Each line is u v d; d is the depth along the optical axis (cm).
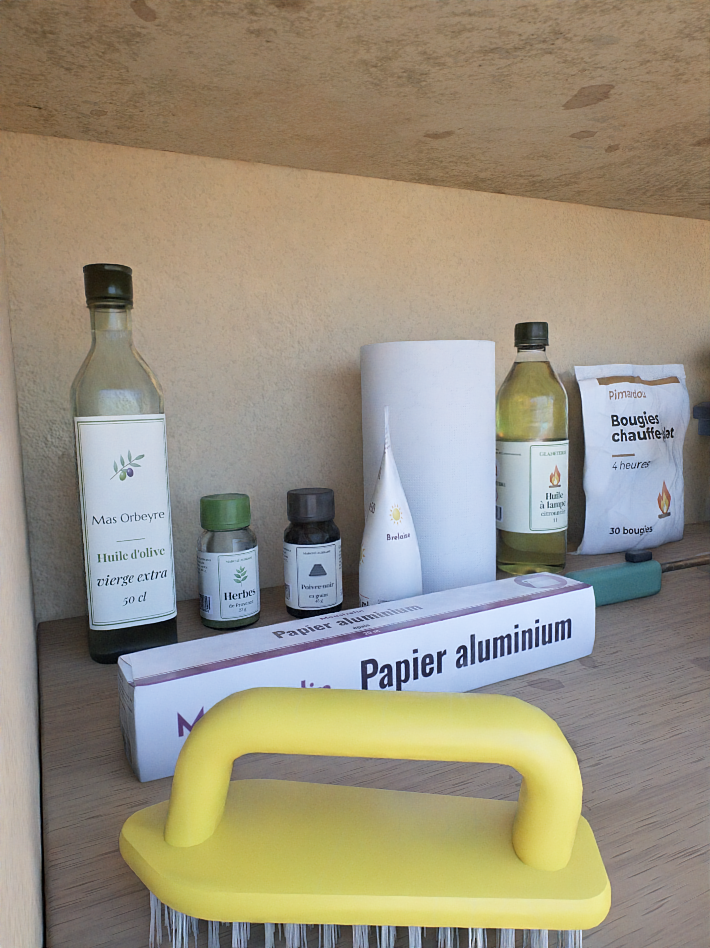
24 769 20.7
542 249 77.0
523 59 43.5
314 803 24.4
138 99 47.8
